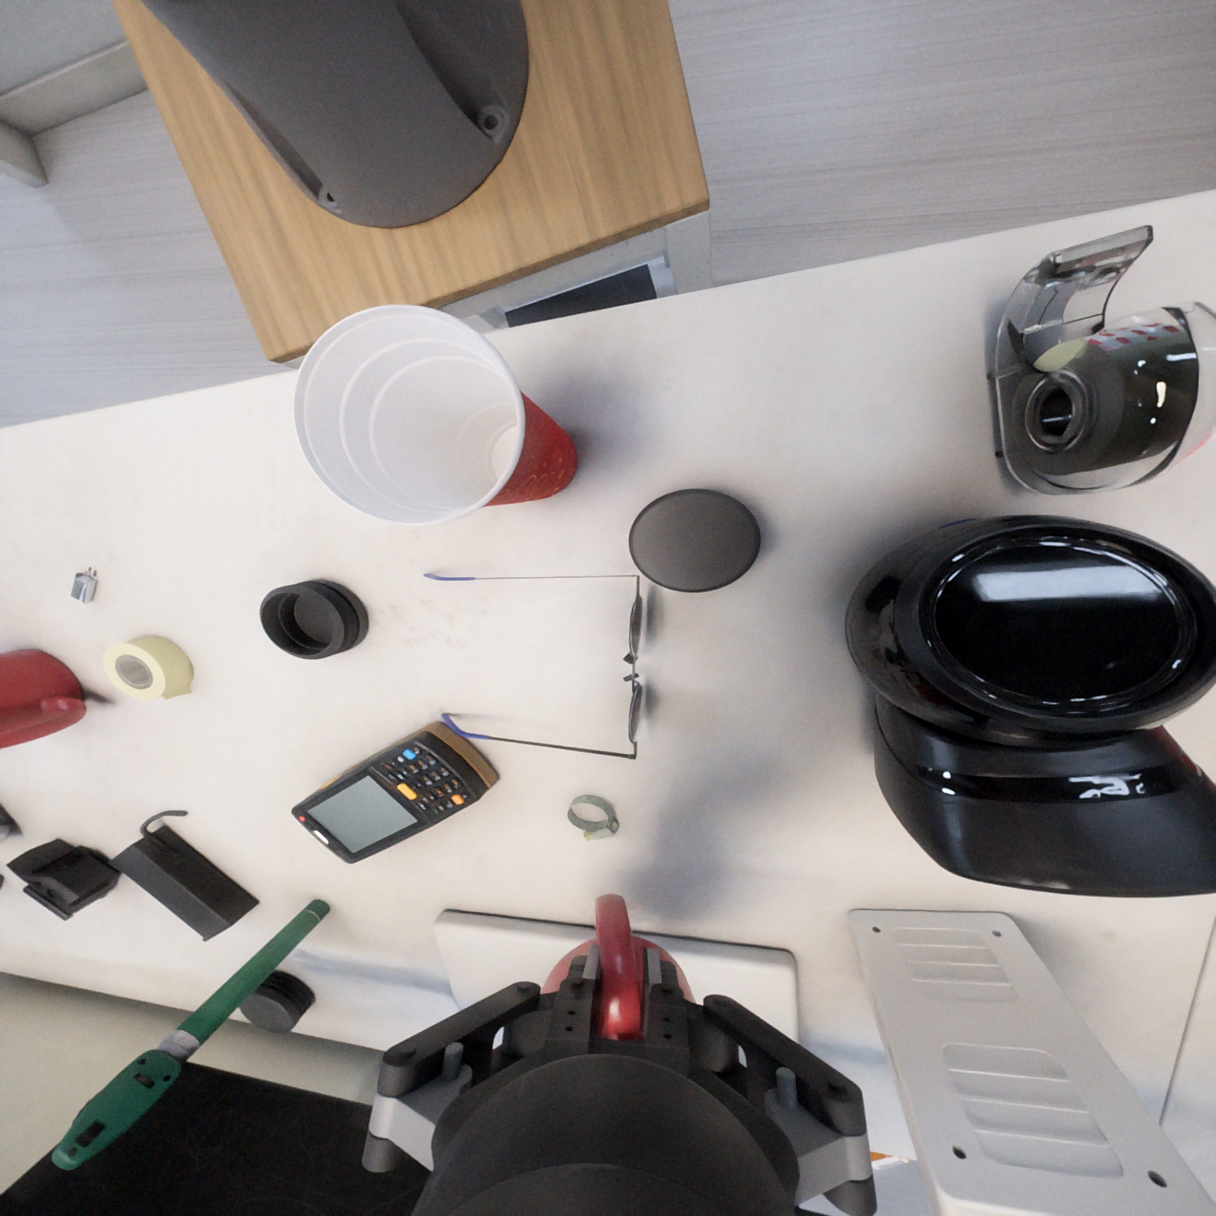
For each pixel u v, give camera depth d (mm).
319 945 419
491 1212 69
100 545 333
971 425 204
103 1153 275
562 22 345
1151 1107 287
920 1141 184
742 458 228
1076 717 137
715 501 213
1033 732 145
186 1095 303
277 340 464
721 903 310
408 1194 248
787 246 1036
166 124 426
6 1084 451
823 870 286
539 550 264
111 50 1121
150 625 346
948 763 175
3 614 377
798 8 921
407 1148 116
